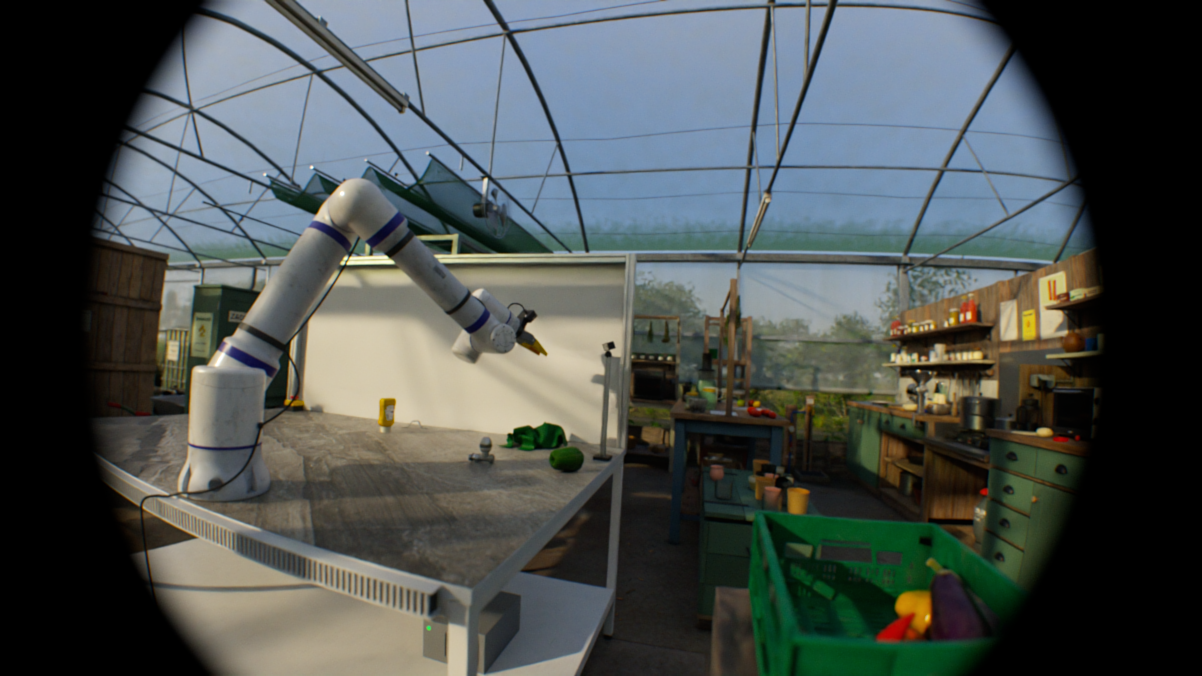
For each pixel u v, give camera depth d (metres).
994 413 2.793
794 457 5.177
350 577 0.657
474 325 1.380
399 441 1.701
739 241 5.448
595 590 1.787
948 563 0.585
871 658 0.350
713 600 1.863
